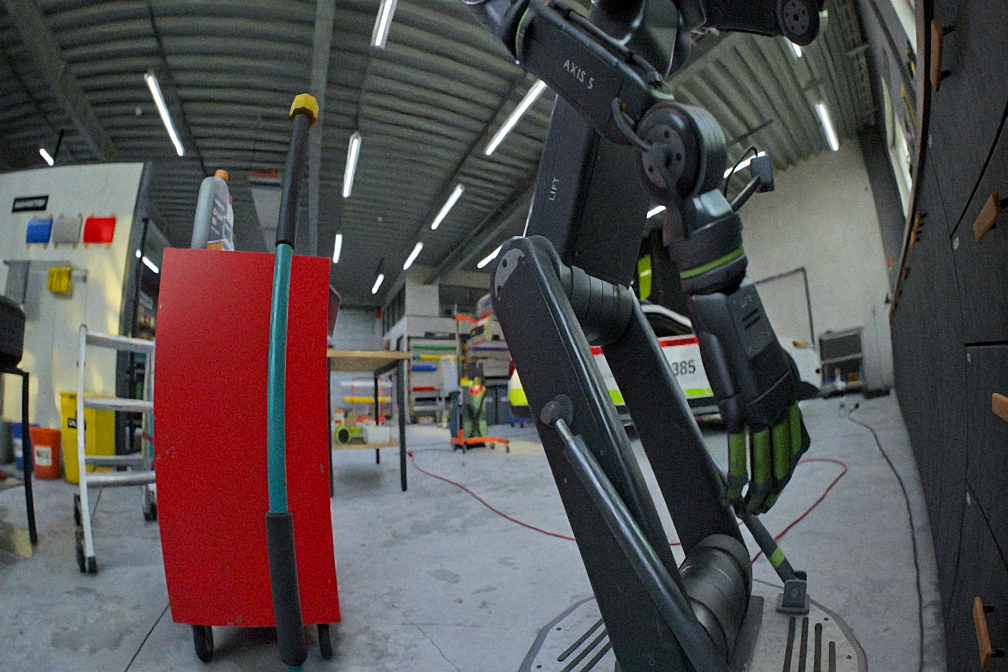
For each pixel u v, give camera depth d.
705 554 0.393
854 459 1.451
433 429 8.014
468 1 0.348
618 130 0.266
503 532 1.701
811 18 0.341
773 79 3.564
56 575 0.467
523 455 4.005
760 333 0.217
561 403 0.392
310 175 5.118
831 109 3.578
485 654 0.793
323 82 3.459
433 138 5.232
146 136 3.600
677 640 0.260
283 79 3.651
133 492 1.512
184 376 0.607
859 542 0.721
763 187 0.253
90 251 1.647
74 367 1.503
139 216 1.946
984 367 0.181
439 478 3.003
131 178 1.880
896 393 2.648
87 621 0.417
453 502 2.270
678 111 0.215
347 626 0.877
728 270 0.220
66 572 0.517
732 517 0.436
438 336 10.556
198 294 0.642
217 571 0.581
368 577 1.206
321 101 3.727
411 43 3.604
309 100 0.552
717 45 2.960
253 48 3.039
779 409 0.204
